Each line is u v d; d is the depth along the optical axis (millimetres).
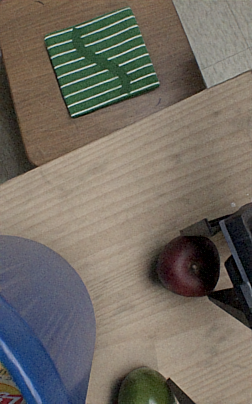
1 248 362
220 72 1281
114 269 523
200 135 529
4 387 396
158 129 529
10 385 396
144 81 810
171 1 833
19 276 305
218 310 521
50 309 304
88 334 406
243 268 356
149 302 521
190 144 529
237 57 1283
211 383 517
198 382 517
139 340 519
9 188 526
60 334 290
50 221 525
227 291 442
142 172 527
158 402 448
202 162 528
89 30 818
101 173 527
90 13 830
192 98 531
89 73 815
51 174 527
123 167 528
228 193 526
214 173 527
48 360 208
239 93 531
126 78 813
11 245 402
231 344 519
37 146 820
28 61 827
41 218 525
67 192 526
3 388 397
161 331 520
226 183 527
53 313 304
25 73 826
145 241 524
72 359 294
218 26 1287
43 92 824
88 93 813
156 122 530
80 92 812
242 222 346
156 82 811
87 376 357
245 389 517
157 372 487
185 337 520
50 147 820
